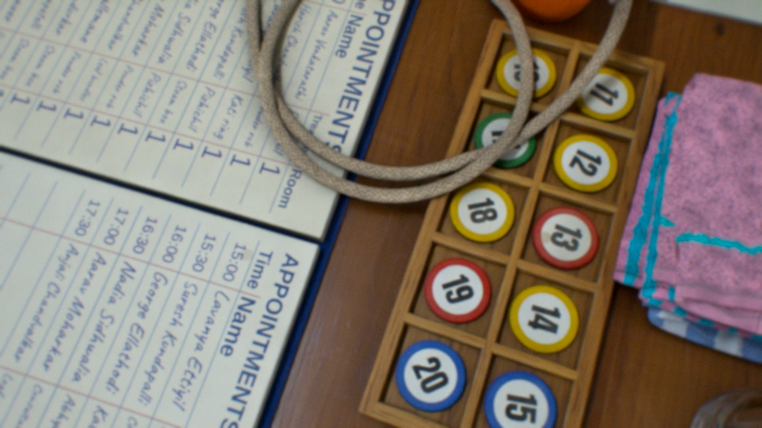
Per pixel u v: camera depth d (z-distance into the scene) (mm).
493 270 359
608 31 360
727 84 342
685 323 340
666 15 421
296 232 368
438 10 430
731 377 341
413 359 340
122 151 386
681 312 327
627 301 357
